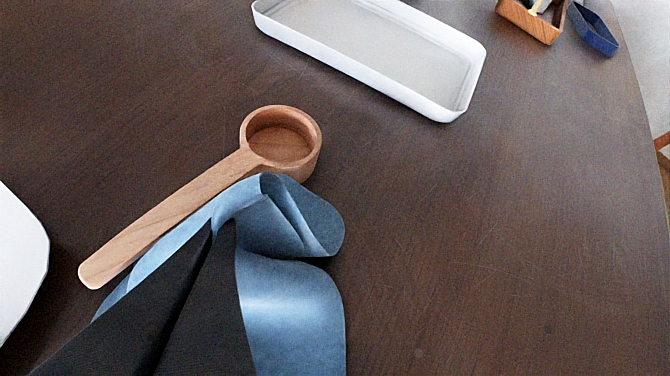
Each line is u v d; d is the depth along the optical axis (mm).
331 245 203
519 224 251
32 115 208
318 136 219
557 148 315
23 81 221
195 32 288
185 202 176
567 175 296
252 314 168
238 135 238
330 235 210
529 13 424
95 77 238
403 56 328
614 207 291
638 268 257
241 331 72
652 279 254
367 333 185
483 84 341
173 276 89
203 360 62
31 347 139
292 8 333
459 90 316
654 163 358
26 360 136
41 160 193
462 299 208
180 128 230
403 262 213
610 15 666
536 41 439
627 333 219
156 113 233
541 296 221
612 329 218
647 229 288
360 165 247
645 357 210
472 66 341
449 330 195
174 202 174
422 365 181
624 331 219
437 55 344
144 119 228
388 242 219
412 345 186
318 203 220
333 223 216
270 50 294
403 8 353
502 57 384
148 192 200
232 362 63
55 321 149
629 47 1489
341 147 252
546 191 278
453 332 195
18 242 152
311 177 232
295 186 212
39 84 223
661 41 1375
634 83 476
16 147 193
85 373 54
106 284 167
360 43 323
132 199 195
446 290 209
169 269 92
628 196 306
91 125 215
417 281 208
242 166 195
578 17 518
